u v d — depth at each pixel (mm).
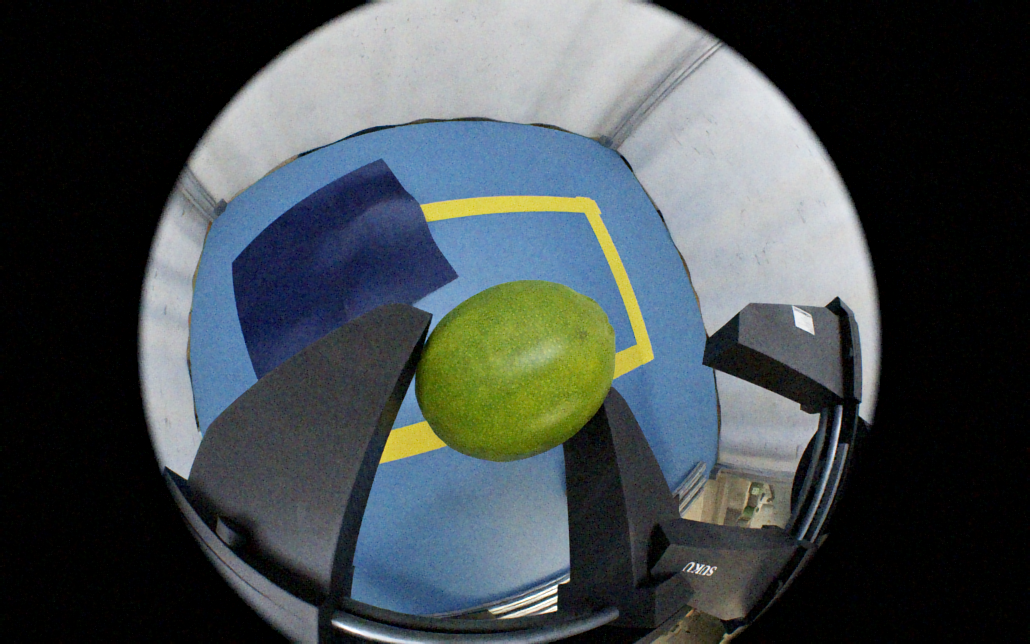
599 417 69
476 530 224
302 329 199
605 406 69
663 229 430
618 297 337
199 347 111
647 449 63
